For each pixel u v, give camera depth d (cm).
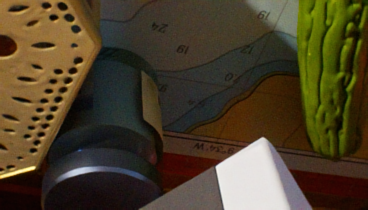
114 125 32.4
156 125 34.0
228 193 5.8
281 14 35.3
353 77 33.6
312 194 46.7
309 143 39.3
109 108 33.0
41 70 27.5
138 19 34.9
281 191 5.4
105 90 33.7
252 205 5.4
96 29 26.7
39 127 29.8
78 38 26.4
